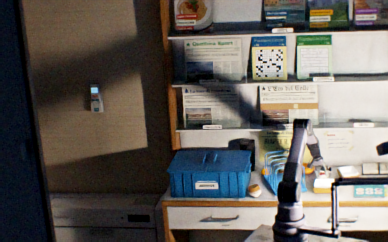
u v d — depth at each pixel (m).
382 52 4.417
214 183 4.364
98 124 4.871
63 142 4.951
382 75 4.459
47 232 2.568
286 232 3.752
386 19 4.255
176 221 4.448
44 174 2.539
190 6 4.491
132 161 4.912
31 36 4.761
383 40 4.395
